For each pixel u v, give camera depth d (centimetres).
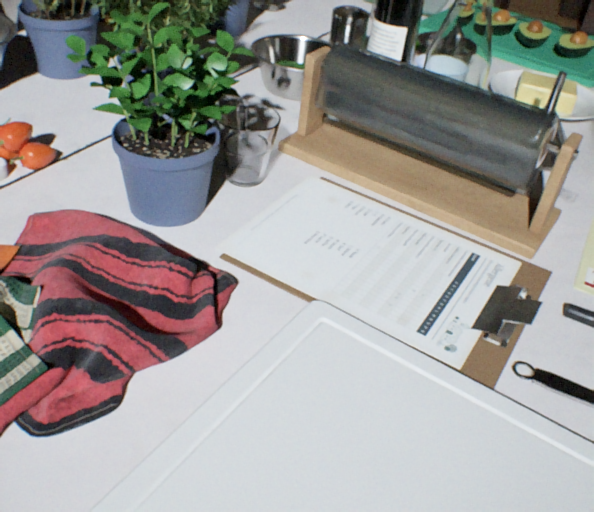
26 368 53.8
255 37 128.5
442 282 72.6
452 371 59.7
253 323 64.7
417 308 68.6
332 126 97.6
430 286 71.8
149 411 54.9
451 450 52.7
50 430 51.8
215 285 66.7
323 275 71.3
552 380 62.3
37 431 51.3
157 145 72.9
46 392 53.4
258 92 108.1
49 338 55.3
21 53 110.2
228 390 55.1
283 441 51.6
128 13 84.8
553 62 131.5
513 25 139.4
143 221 75.8
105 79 69.6
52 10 97.8
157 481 47.9
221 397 54.4
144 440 52.6
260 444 51.2
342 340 61.3
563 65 130.7
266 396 55.0
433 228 81.0
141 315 61.1
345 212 81.7
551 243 81.8
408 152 93.6
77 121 93.5
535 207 85.3
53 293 57.8
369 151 92.6
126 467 50.5
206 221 77.5
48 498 47.8
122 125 74.6
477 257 77.1
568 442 54.7
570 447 54.3
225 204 80.8
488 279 73.9
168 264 63.1
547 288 74.4
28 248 69.1
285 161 90.9
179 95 63.7
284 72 102.4
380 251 75.9
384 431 53.5
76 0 102.6
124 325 55.3
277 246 74.5
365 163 89.7
